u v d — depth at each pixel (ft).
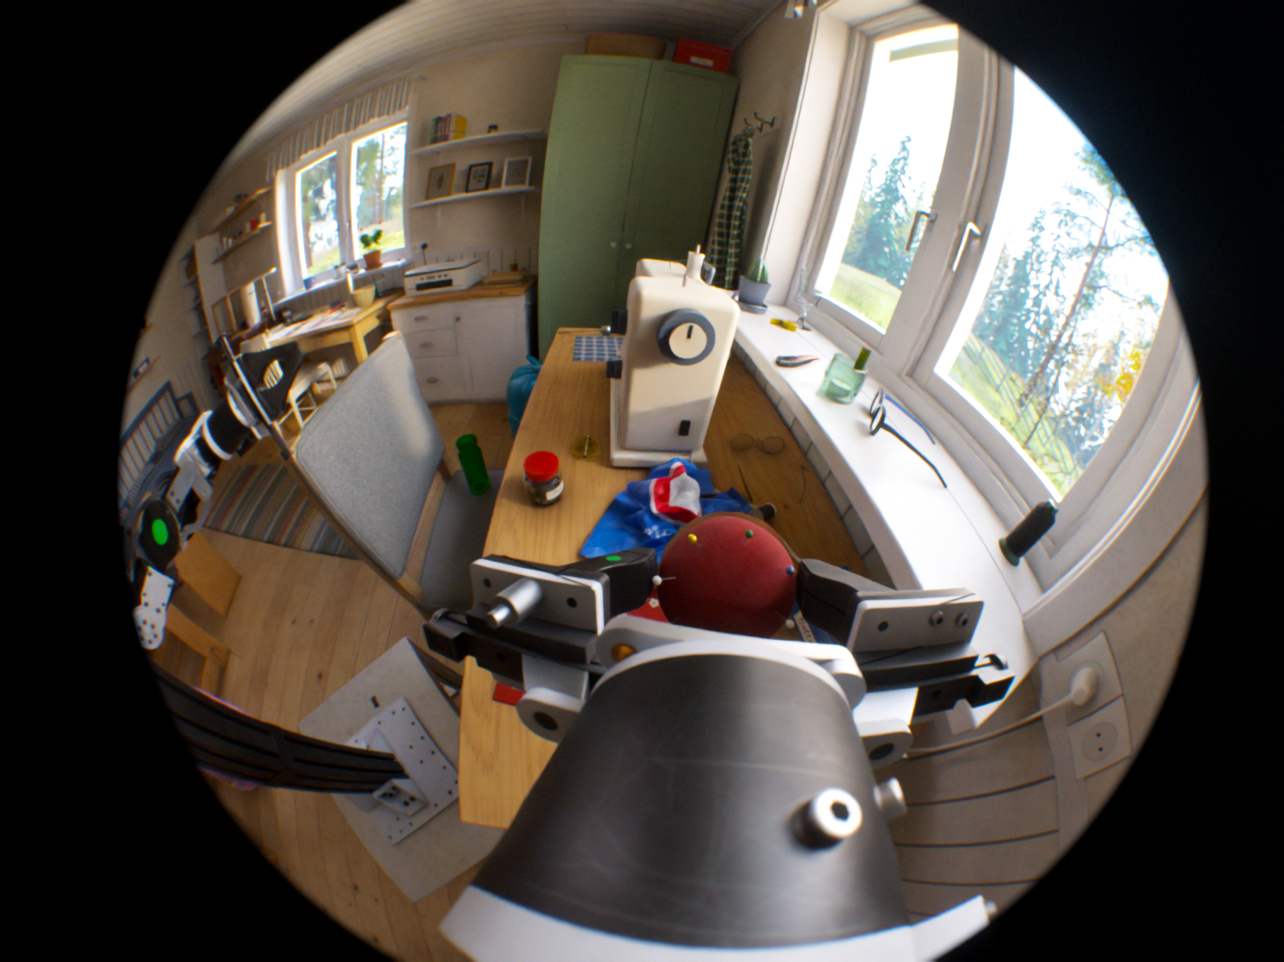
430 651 2.846
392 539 1.608
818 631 1.144
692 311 1.241
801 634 1.269
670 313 1.268
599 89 2.331
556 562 1.382
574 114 2.611
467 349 5.176
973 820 0.449
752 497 1.867
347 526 1.224
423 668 1.569
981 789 0.522
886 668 0.194
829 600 0.368
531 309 5.332
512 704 0.923
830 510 1.896
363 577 3.165
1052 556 0.768
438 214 4.145
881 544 0.935
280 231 2.408
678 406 1.637
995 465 1.163
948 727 0.870
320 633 2.405
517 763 0.776
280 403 0.574
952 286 1.281
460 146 3.109
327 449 1.073
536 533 1.468
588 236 4.187
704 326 1.273
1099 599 0.342
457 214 4.315
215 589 1.471
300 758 0.386
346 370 5.700
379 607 2.981
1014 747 0.485
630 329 1.338
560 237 4.118
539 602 0.263
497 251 5.151
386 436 1.620
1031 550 0.880
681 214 4.089
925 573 0.790
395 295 4.523
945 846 0.480
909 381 1.746
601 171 3.419
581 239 4.205
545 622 0.270
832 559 1.622
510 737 0.837
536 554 1.390
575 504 1.631
